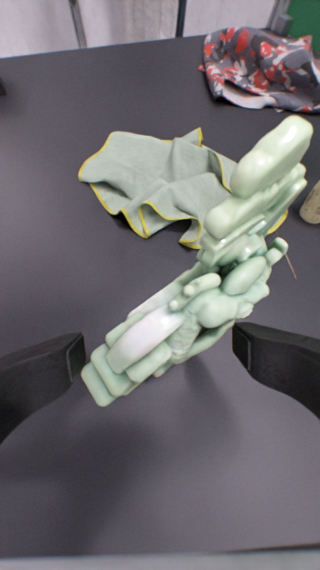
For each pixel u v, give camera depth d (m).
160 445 0.145
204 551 0.124
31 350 0.081
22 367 0.071
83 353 0.102
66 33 0.769
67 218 0.225
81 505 0.129
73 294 0.189
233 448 0.147
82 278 0.196
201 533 0.127
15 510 0.127
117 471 0.137
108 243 0.215
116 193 0.244
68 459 0.139
